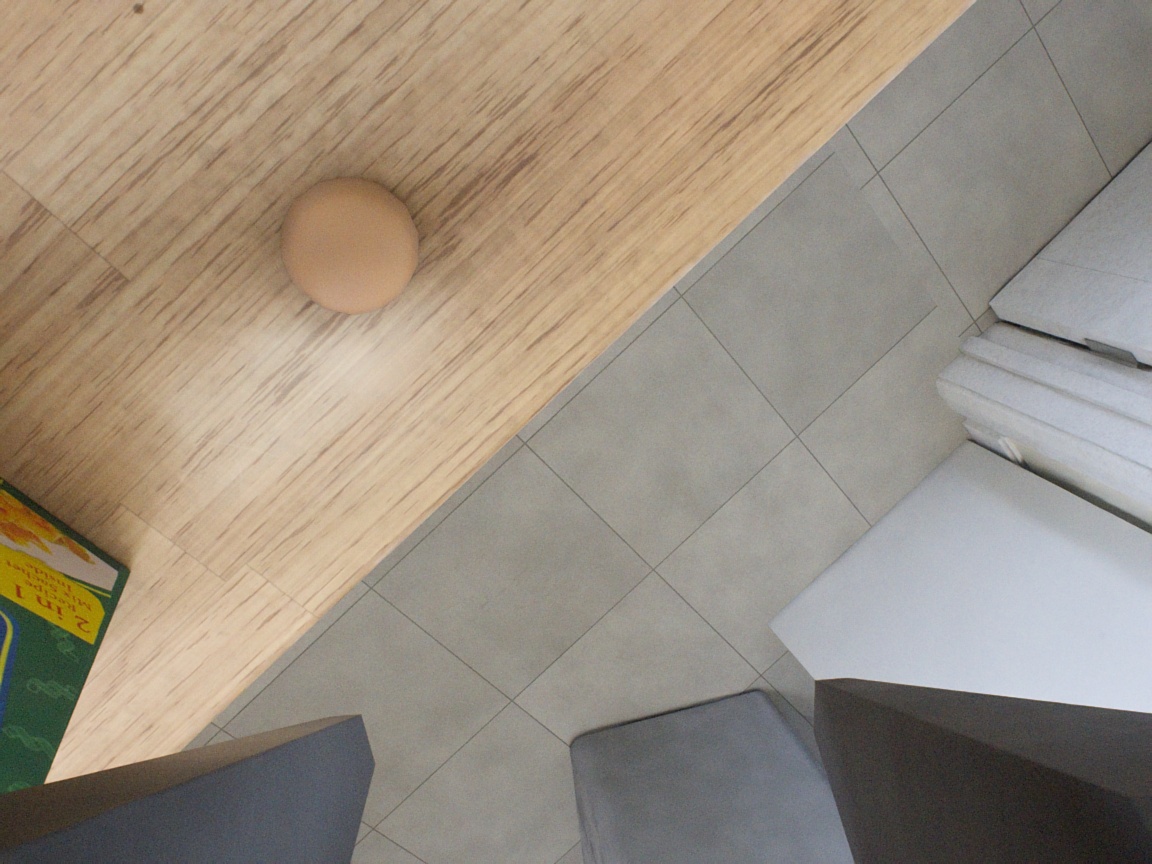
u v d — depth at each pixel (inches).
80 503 10.84
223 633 11.83
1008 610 47.99
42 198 9.71
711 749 55.44
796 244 51.32
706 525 55.78
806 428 55.39
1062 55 51.79
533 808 59.39
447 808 57.63
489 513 51.79
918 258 53.61
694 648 58.55
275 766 4.16
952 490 56.49
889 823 4.00
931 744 3.32
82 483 10.77
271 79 9.91
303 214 9.82
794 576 58.76
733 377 53.00
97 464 10.74
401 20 10.06
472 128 10.62
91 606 10.03
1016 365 51.76
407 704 54.44
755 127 11.48
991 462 55.92
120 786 3.32
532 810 59.42
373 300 10.14
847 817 4.83
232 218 10.26
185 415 10.82
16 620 8.88
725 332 51.94
